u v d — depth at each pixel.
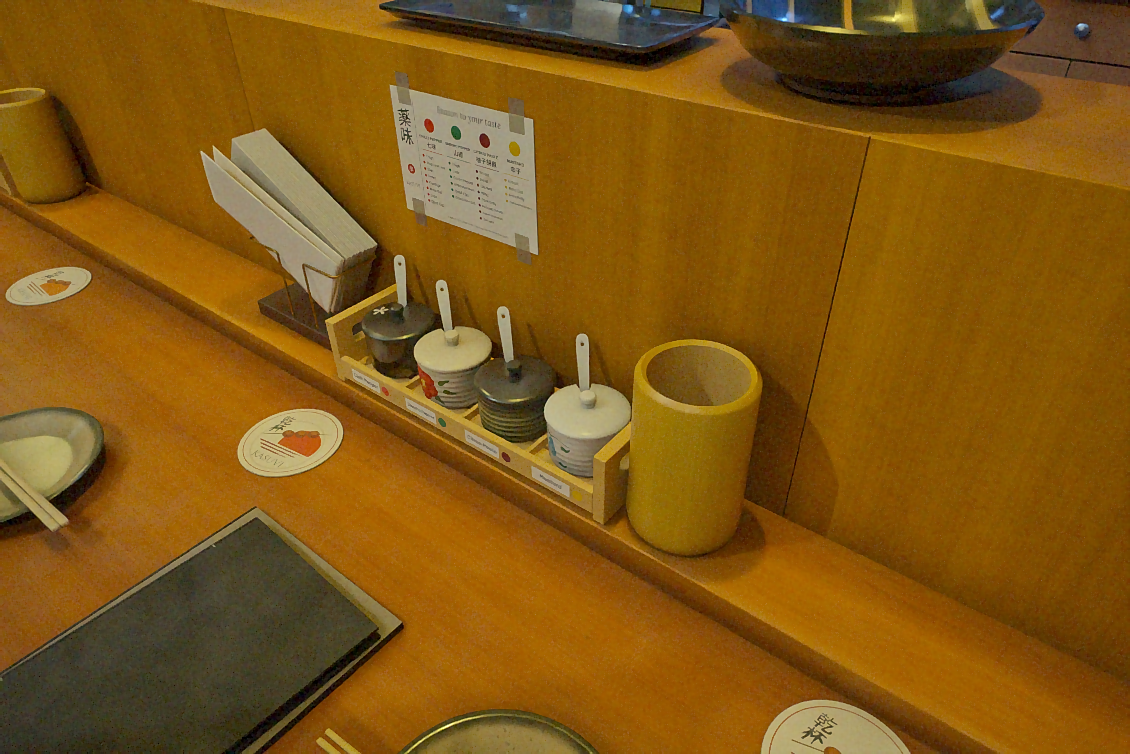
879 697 0.476
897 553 0.533
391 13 0.628
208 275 0.908
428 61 0.584
